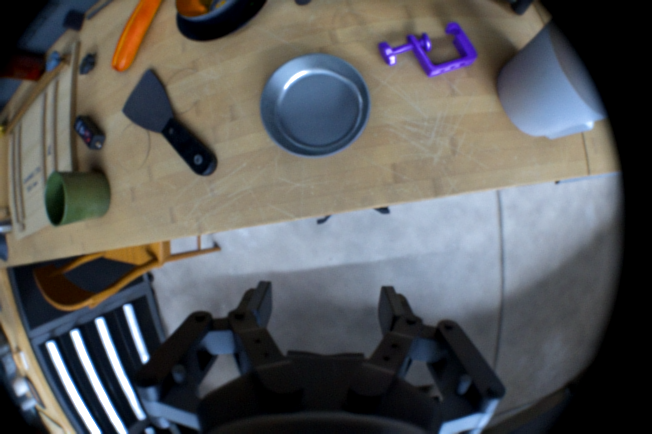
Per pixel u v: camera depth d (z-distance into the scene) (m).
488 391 0.078
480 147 0.270
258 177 0.342
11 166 0.500
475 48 0.251
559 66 0.121
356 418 0.053
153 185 0.386
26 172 0.482
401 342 0.108
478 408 0.077
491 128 0.263
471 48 0.237
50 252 0.499
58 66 0.383
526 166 0.256
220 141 0.350
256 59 0.324
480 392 0.078
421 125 0.286
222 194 0.358
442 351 0.122
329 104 0.298
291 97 0.308
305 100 0.304
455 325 0.123
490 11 0.233
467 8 0.242
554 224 0.990
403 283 1.235
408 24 0.270
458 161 0.280
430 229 1.177
